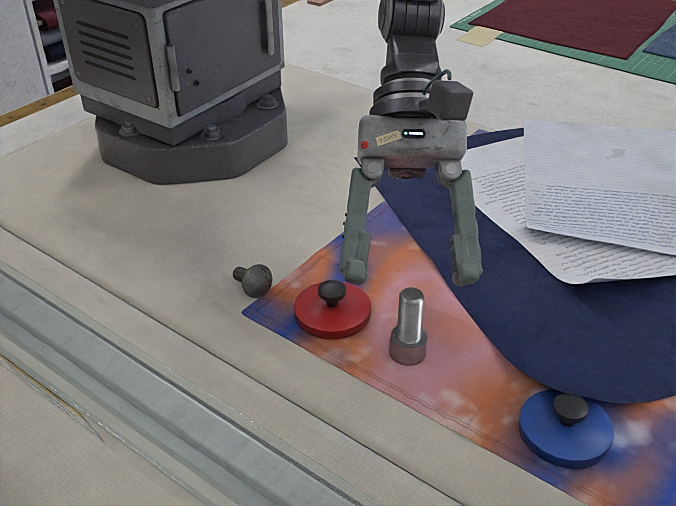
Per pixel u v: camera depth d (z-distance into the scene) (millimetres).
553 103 1016
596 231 769
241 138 843
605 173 866
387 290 702
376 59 1135
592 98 1028
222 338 655
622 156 901
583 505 522
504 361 630
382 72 636
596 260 734
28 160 898
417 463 550
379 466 548
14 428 577
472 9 1304
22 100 2282
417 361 626
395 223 790
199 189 846
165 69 767
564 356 631
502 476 541
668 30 1210
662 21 1244
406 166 645
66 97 1034
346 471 545
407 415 586
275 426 578
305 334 657
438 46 1174
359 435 571
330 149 916
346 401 597
